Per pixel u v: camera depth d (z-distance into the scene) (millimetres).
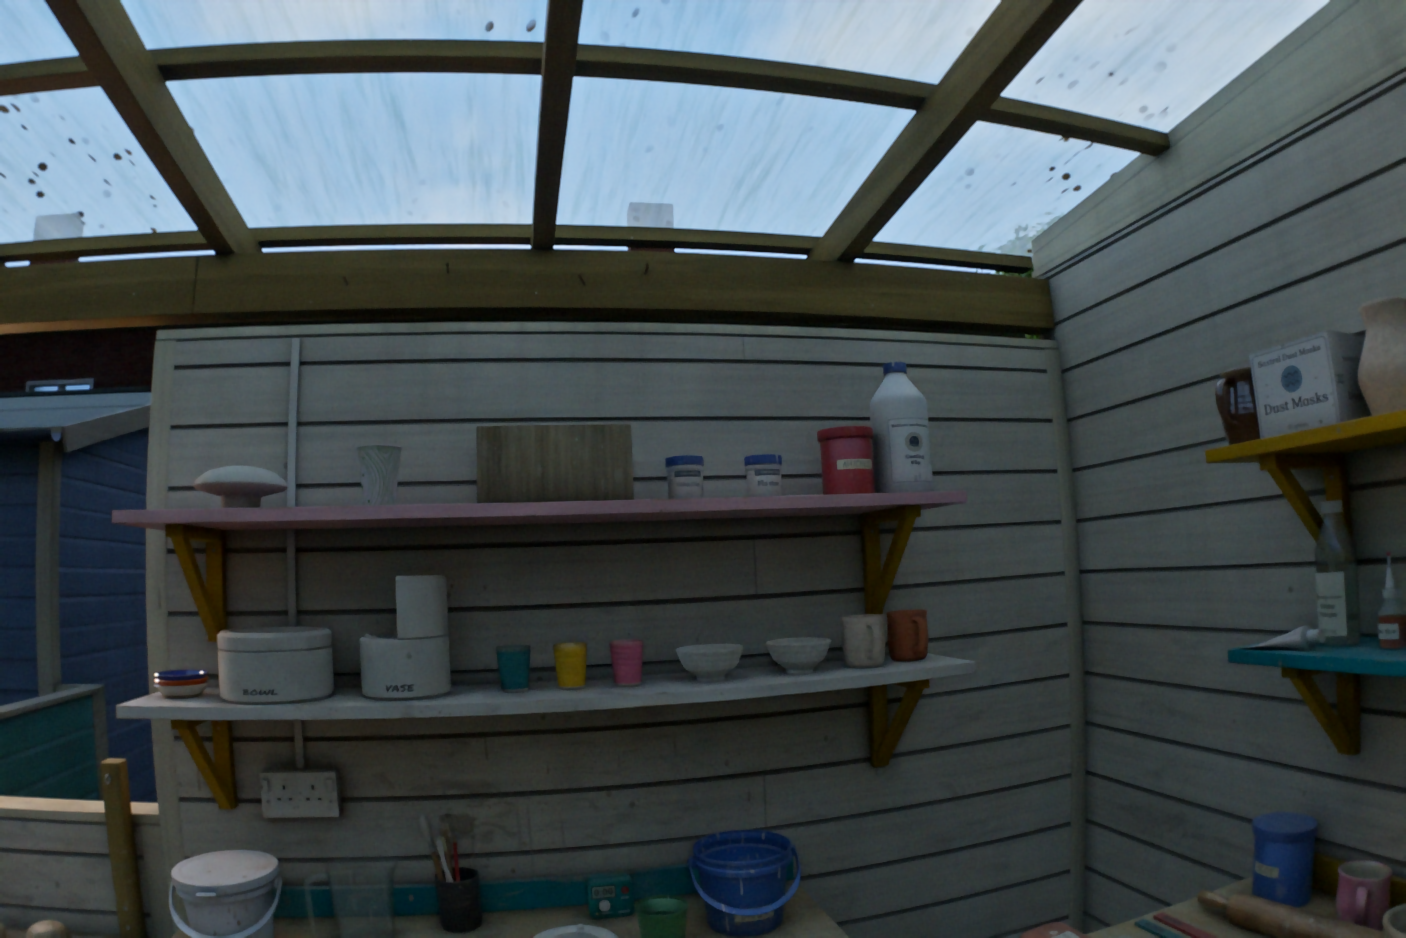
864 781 1610
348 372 1483
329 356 1478
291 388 1445
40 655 2504
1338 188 1059
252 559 1402
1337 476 1085
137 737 3179
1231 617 1329
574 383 1577
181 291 1425
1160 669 1511
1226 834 1298
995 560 1735
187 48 1040
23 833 1226
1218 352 1352
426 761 1430
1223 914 1062
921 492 1450
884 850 1602
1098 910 1639
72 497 2756
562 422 1564
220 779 1279
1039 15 975
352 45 1099
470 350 1540
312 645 1245
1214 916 1062
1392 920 626
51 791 2153
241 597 1389
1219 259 1331
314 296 1485
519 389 1552
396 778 1414
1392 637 902
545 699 1265
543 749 1481
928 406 1741
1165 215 1463
